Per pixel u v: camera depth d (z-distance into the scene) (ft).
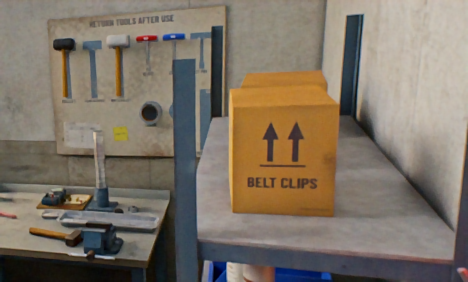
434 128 3.205
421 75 3.455
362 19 5.213
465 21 2.825
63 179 9.654
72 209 8.796
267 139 3.067
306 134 3.004
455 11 2.959
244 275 3.268
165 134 8.752
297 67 7.923
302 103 3.000
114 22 8.570
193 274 2.973
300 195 3.096
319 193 3.065
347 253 2.695
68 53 8.956
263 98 3.236
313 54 7.816
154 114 8.728
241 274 3.506
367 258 2.669
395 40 4.060
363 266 2.684
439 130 3.127
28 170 9.850
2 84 9.581
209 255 2.928
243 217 3.156
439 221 2.954
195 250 2.934
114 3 8.555
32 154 9.737
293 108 2.988
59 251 7.358
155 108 8.698
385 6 4.388
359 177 3.691
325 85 4.526
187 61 2.693
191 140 2.787
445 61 3.067
